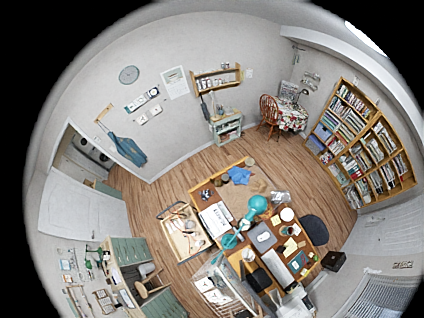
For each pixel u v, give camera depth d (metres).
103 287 0.415
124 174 2.106
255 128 2.248
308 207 1.630
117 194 1.748
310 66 0.669
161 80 0.619
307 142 1.858
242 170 1.058
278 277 0.725
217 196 0.995
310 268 0.729
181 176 1.929
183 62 0.540
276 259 0.780
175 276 1.374
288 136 2.152
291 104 1.532
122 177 2.083
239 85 1.185
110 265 0.645
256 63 0.842
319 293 0.859
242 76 1.035
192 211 0.885
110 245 0.739
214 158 2.011
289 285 0.692
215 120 1.468
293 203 1.670
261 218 0.723
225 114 1.514
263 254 0.818
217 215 0.868
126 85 0.384
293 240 0.833
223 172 1.074
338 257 1.001
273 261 0.777
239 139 2.142
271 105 1.479
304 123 1.488
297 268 0.733
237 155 2.007
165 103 0.925
